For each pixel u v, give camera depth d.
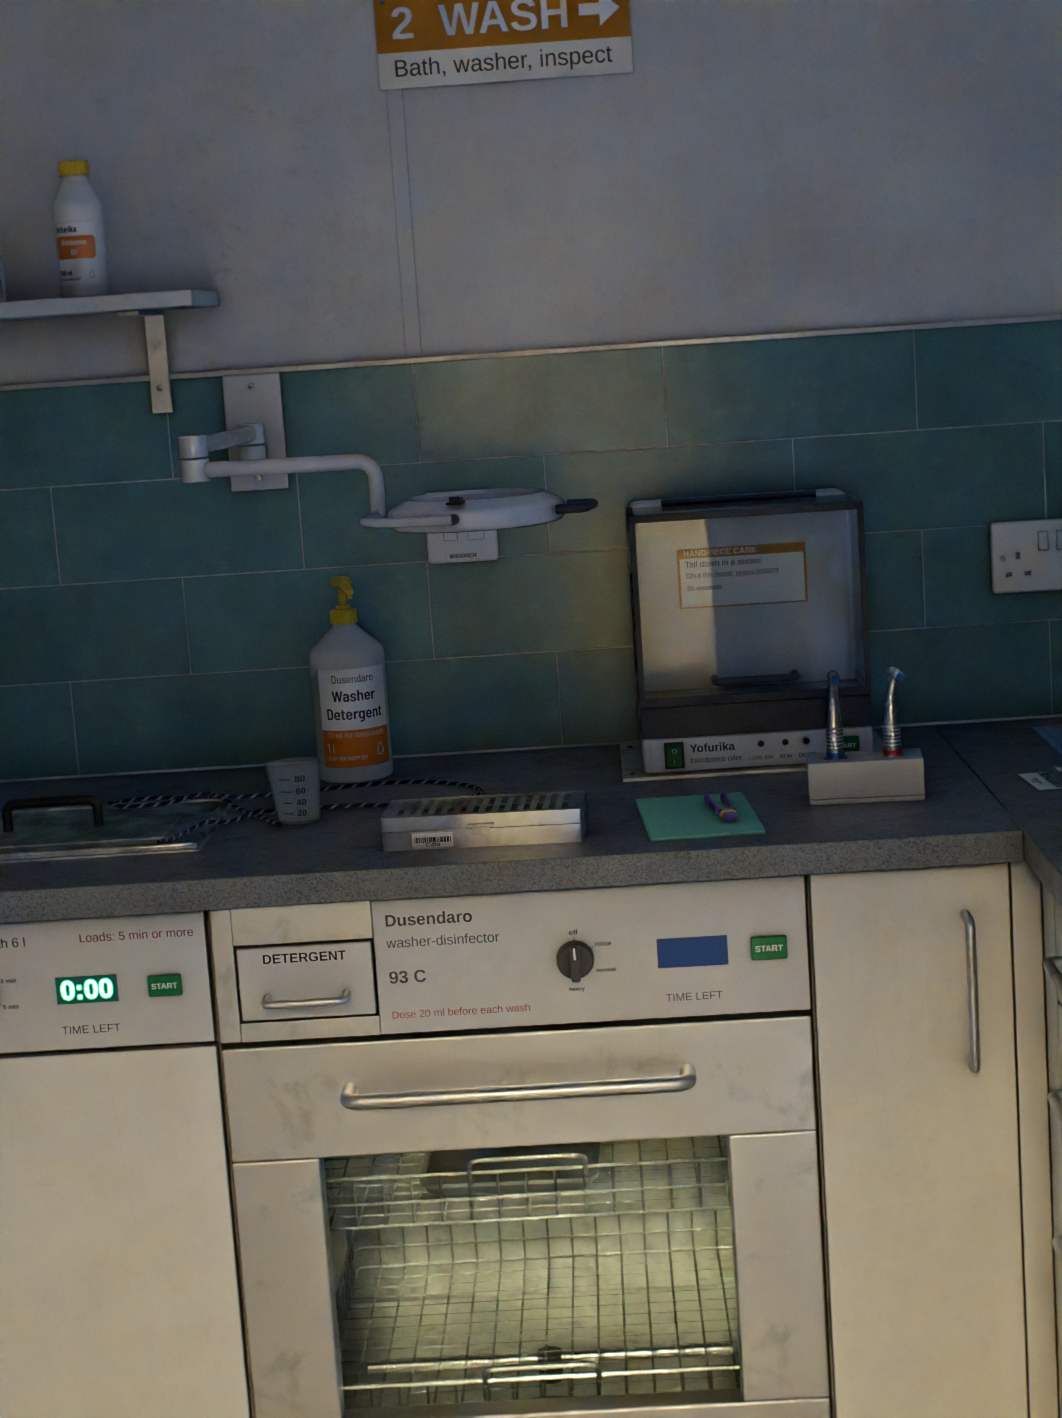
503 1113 2.437
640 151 2.861
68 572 2.951
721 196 2.868
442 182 2.872
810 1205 2.446
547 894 2.398
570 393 2.902
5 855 2.526
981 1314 2.461
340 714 2.815
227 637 2.960
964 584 2.930
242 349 2.909
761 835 2.411
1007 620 2.936
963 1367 2.470
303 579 2.946
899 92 2.844
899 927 2.396
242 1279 2.473
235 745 2.982
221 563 2.945
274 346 2.908
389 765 2.853
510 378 2.901
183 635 2.960
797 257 2.877
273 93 2.859
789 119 2.851
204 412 2.915
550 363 2.897
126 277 2.898
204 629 2.959
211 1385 2.491
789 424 2.903
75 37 2.853
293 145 2.868
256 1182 2.454
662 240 2.877
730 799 2.534
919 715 2.957
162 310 2.891
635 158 2.863
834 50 2.837
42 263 2.897
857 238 2.872
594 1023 2.436
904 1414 2.480
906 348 2.885
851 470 2.910
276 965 2.414
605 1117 2.435
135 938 2.415
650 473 2.916
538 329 2.898
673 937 2.403
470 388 2.904
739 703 2.727
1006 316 2.884
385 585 2.945
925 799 2.528
